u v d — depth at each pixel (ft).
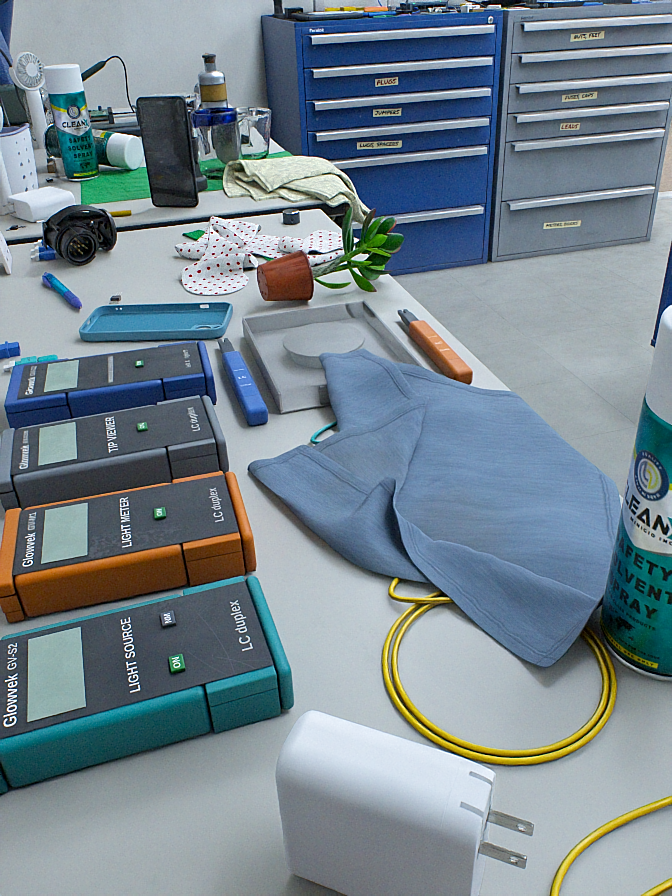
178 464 1.814
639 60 9.631
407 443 1.886
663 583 1.195
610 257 10.508
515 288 9.651
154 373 2.127
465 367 2.202
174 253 3.349
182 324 2.650
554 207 10.338
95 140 4.681
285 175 4.106
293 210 3.654
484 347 8.230
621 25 9.341
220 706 1.209
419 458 1.891
